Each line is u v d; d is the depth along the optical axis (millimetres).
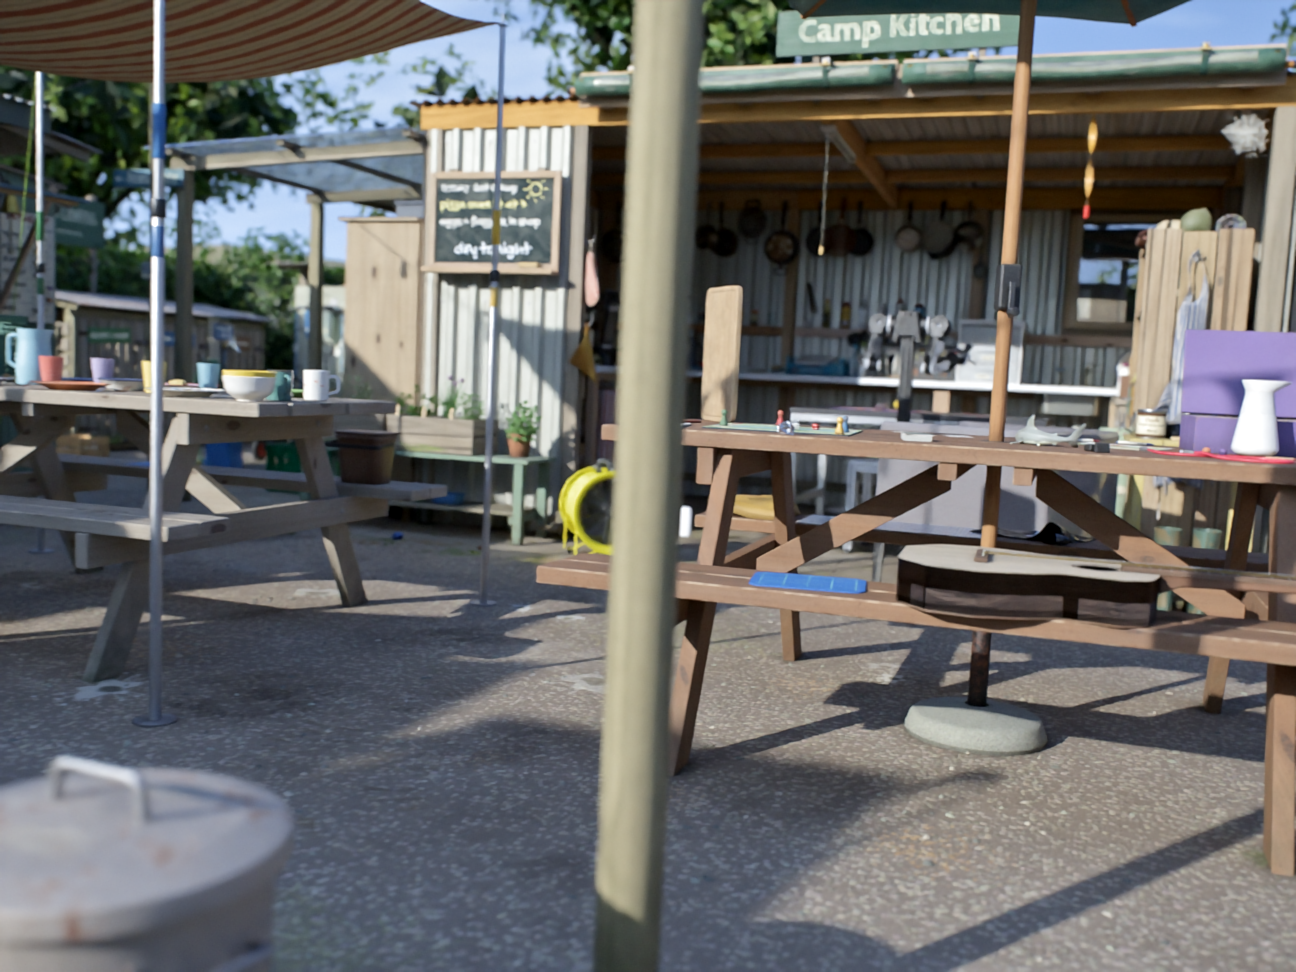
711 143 7027
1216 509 5484
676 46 1317
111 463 4580
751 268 8420
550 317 6260
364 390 6488
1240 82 4999
